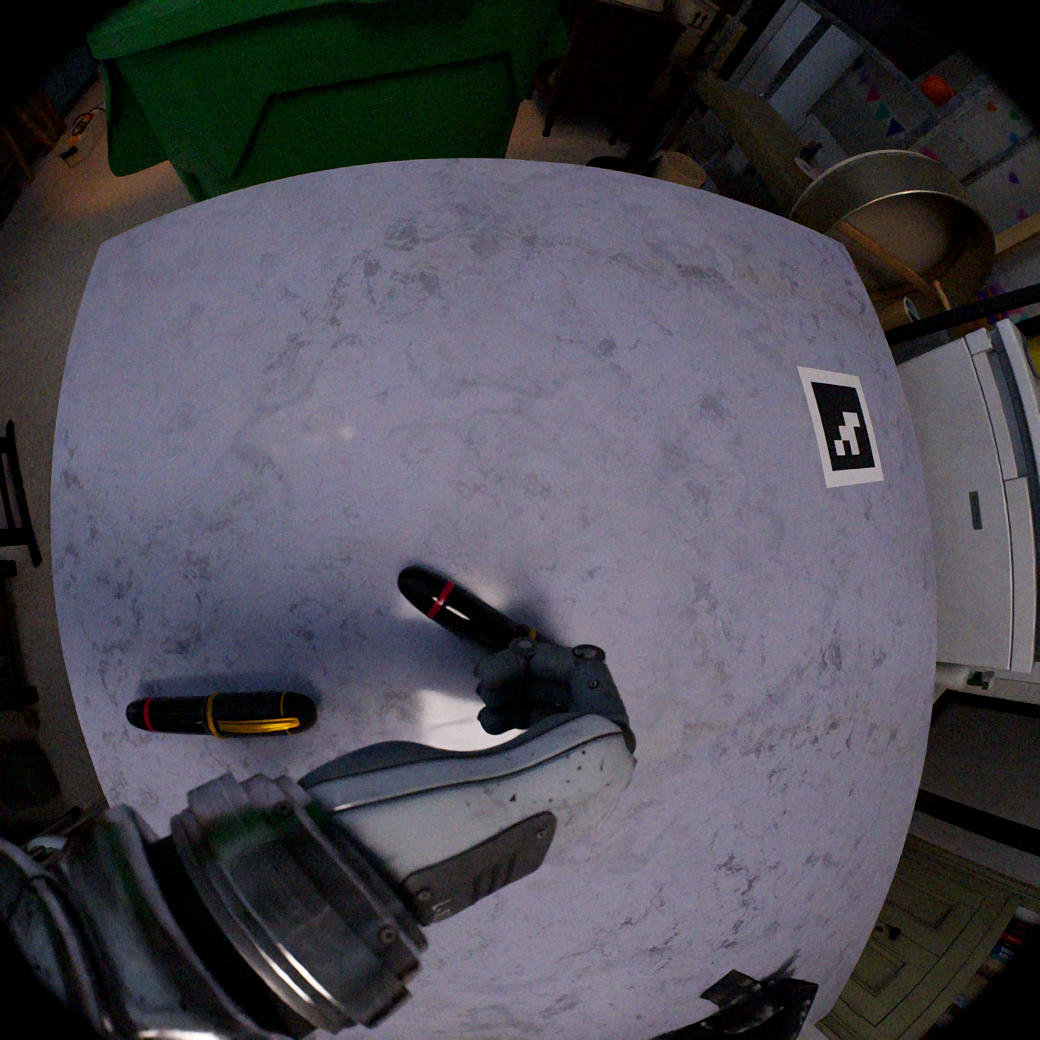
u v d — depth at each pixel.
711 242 0.261
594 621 0.215
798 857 0.234
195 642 0.174
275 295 0.196
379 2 0.152
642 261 0.244
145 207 0.802
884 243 0.527
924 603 0.284
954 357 0.375
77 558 0.159
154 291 0.179
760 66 0.814
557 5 0.246
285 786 0.067
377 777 0.073
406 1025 0.161
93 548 0.162
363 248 0.208
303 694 0.176
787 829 0.233
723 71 1.543
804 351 0.269
